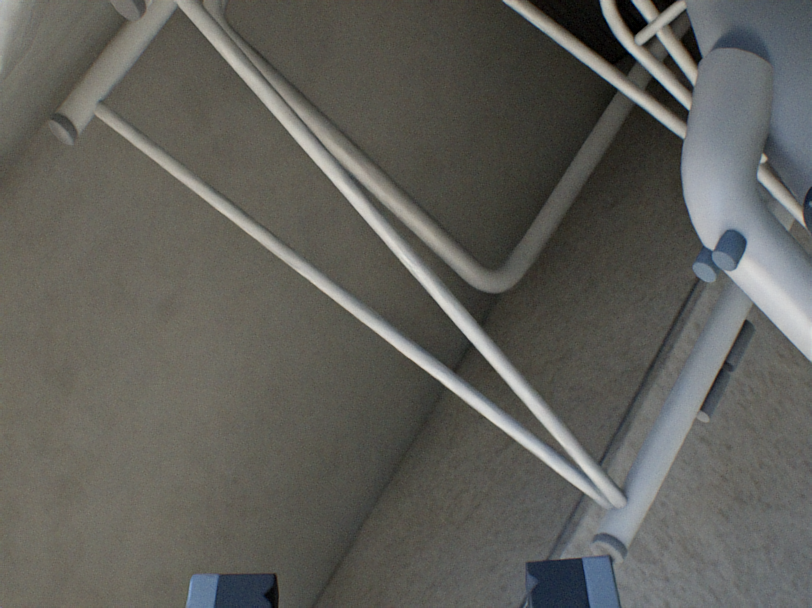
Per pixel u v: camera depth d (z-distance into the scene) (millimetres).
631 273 1257
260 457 1463
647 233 1288
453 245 1341
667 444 869
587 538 1018
